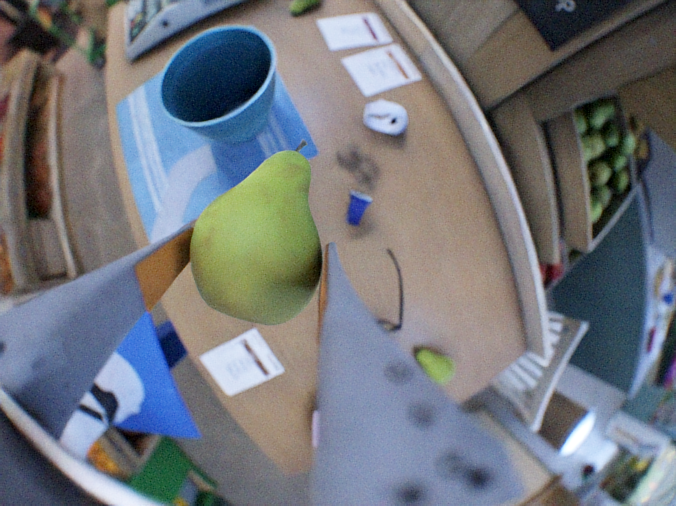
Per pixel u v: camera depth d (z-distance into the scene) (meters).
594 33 0.123
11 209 0.554
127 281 0.063
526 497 0.627
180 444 1.261
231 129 0.316
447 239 0.487
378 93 0.459
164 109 0.259
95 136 1.107
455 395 0.509
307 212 0.109
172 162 0.419
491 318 0.509
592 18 0.108
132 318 0.065
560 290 1.416
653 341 0.634
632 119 0.352
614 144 0.356
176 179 0.418
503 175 0.419
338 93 0.451
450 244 0.488
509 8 0.214
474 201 0.491
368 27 0.448
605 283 0.976
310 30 0.436
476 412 1.471
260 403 0.459
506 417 1.546
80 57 0.992
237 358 0.449
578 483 2.167
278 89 0.436
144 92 0.398
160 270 0.082
